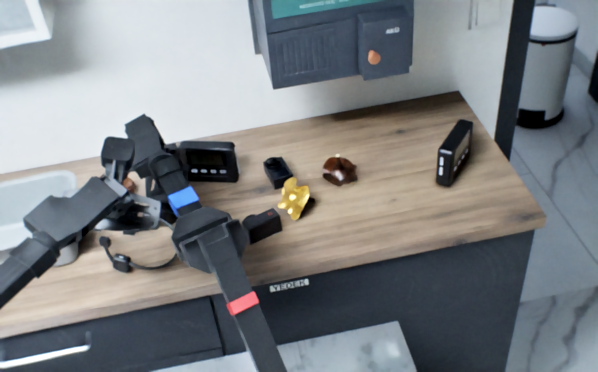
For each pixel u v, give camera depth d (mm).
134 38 1413
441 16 1518
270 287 1309
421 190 1398
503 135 1780
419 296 1416
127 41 1414
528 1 1534
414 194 1390
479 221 1318
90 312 1242
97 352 1336
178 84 1502
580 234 2479
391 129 1560
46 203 911
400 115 1598
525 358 2113
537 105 2921
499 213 1329
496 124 1751
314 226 1345
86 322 1275
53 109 1483
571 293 2284
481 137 1511
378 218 1347
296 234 1333
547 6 2908
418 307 1439
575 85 3179
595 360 2087
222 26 1433
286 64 1286
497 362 1639
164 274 1283
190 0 1383
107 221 1053
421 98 1642
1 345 1271
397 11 1243
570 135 2908
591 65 3163
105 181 1006
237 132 1601
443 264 1364
